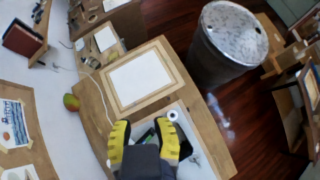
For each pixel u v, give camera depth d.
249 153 1.244
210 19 0.750
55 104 0.530
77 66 0.900
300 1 0.856
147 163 0.057
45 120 0.414
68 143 0.491
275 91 1.113
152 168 0.054
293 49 0.756
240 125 1.346
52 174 0.290
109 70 0.696
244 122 1.347
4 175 0.101
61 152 0.414
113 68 0.696
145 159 0.060
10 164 0.145
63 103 0.573
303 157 0.647
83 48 0.913
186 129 0.527
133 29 1.302
